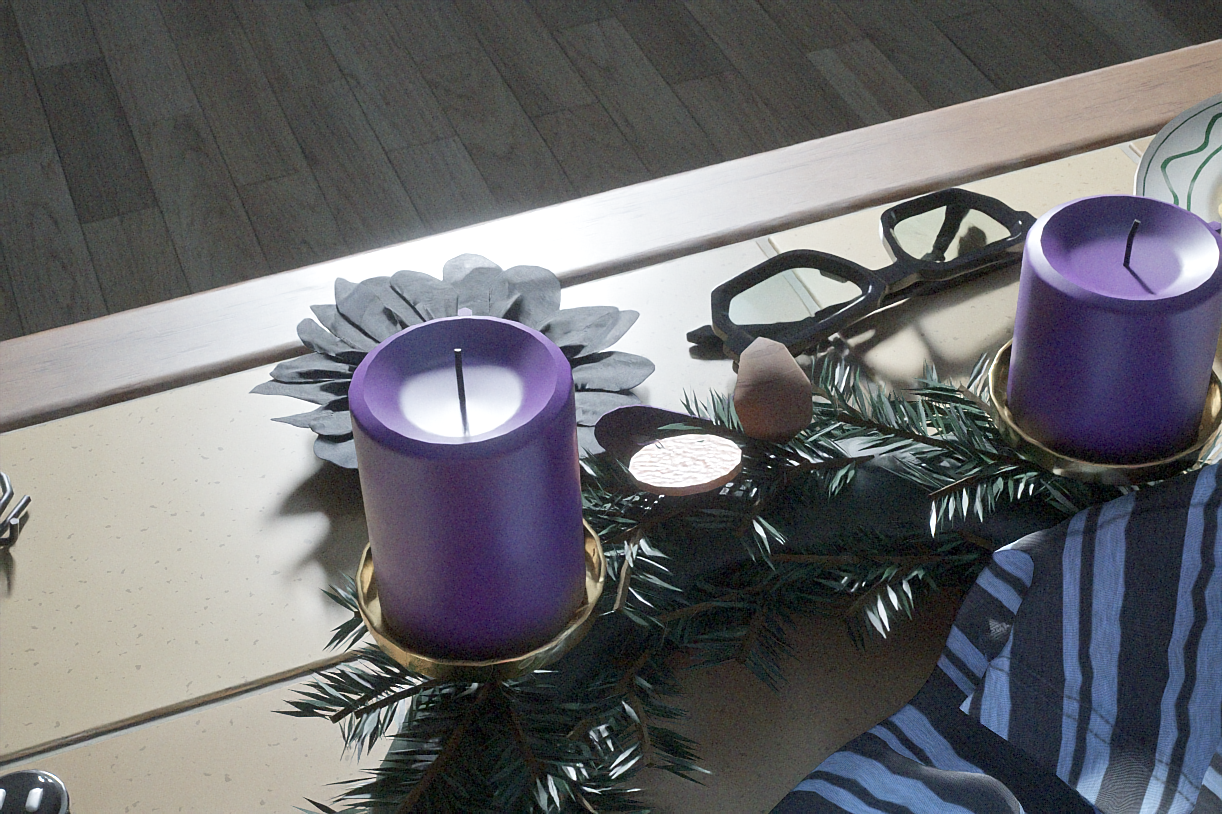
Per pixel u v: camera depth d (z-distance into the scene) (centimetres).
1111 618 56.9
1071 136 83.6
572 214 80.8
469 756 53.4
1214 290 54.8
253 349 75.1
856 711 61.2
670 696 61.9
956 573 62.9
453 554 50.6
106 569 66.8
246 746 61.0
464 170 186.9
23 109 197.4
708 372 73.2
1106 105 85.2
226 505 68.9
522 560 51.2
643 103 194.2
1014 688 58.1
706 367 73.5
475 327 52.2
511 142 190.1
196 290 174.7
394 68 200.6
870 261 77.8
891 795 57.7
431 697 55.2
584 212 80.8
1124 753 55.5
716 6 207.3
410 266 78.6
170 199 185.1
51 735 61.6
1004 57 198.0
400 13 208.6
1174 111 84.7
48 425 72.4
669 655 63.1
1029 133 83.9
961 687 60.0
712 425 63.2
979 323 74.8
